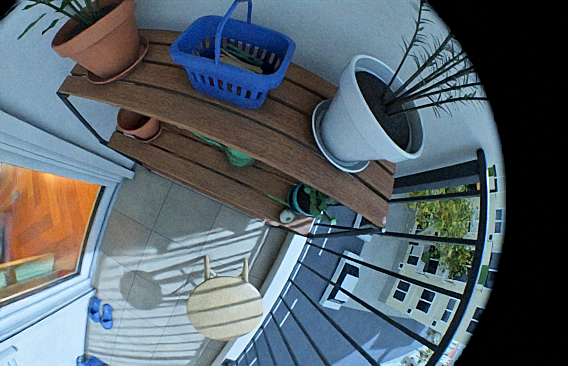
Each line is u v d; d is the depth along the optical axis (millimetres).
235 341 967
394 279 10053
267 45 219
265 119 283
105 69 250
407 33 80
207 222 1131
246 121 283
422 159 286
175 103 286
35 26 128
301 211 516
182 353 1073
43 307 583
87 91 292
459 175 153
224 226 1129
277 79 184
